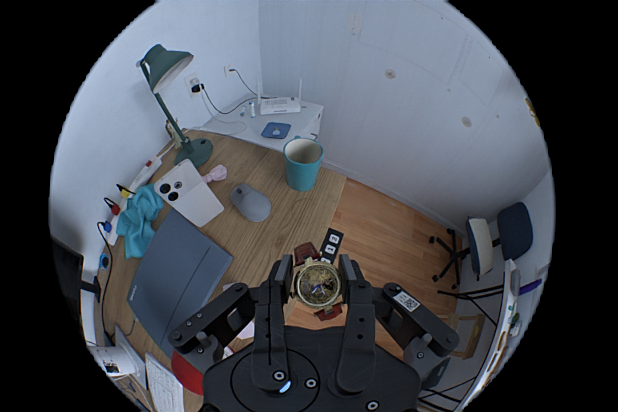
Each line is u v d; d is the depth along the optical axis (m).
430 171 0.872
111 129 0.184
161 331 0.179
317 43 0.516
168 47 0.189
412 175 0.995
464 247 1.057
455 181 0.786
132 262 0.250
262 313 0.060
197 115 0.566
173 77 0.195
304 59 0.631
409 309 0.056
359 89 0.685
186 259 0.263
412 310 0.055
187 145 0.368
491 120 0.287
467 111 0.390
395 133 0.810
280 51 0.612
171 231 0.284
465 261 0.970
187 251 0.270
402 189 1.158
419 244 1.097
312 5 0.290
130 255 0.255
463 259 0.995
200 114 0.579
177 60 0.129
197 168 0.392
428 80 0.423
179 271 0.249
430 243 1.103
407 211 1.230
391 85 0.572
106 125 0.153
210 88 0.536
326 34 0.450
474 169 0.604
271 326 0.053
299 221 0.339
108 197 0.264
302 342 0.050
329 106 0.867
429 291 0.916
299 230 0.330
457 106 0.418
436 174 0.857
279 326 0.053
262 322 0.055
